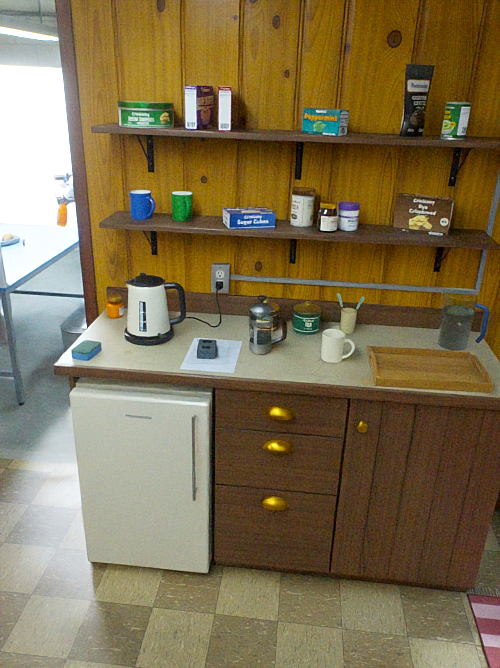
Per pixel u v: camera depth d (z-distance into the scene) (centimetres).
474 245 189.1
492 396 175.3
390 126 196.9
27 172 410.8
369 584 219.3
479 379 183.4
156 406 187.9
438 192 204.1
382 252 214.9
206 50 193.4
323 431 187.1
